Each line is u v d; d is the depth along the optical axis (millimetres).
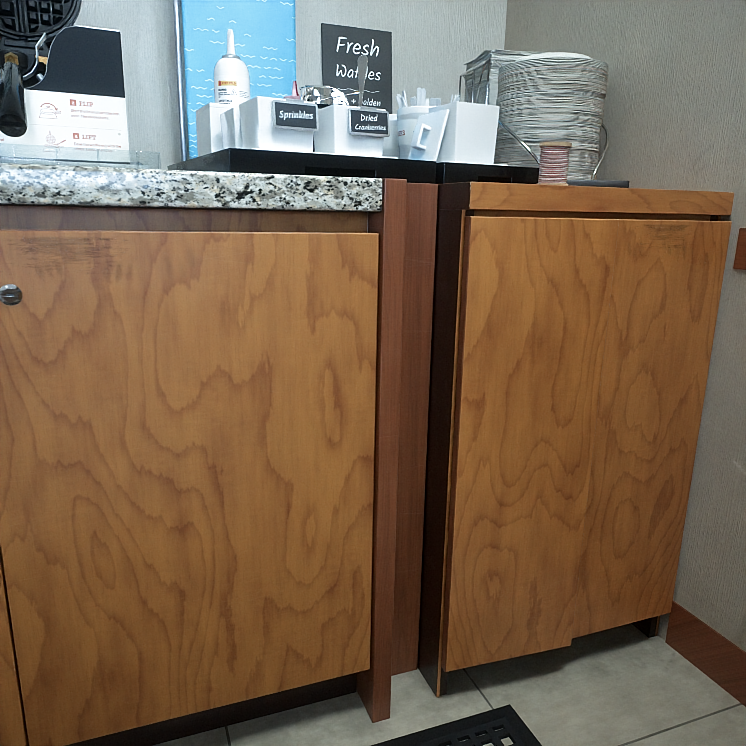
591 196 998
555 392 1046
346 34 1562
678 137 1209
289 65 1465
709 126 1144
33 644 866
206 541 920
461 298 970
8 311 758
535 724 1107
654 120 1261
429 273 1040
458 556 1068
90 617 885
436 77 1678
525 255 967
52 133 862
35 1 1102
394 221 894
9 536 820
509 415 1030
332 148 999
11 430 791
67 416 811
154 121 1465
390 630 1067
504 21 1708
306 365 910
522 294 982
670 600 1294
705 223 1087
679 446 1196
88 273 779
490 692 1179
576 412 1069
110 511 860
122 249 786
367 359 942
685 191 1063
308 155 910
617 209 1022
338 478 973
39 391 792
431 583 1149
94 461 836
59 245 761
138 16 1403
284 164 897
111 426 833
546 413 1051
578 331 1030
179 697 966
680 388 1160
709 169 1151
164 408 852
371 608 1062
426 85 1673
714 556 1201
